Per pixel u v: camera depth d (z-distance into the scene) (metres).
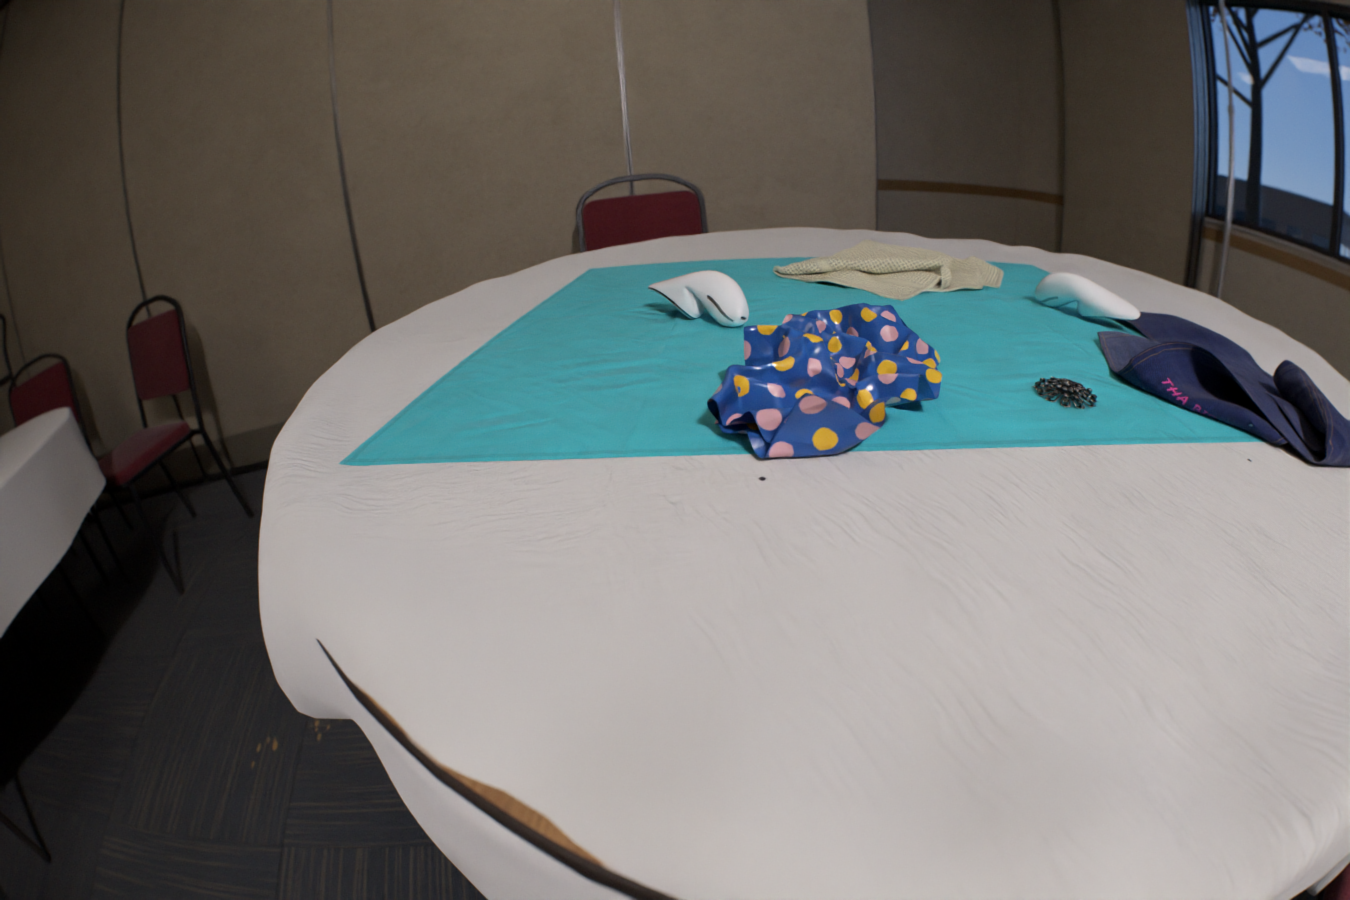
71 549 1.395
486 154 1.807
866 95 2.054
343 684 0.215
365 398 0.514
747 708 0.182
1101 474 0.301
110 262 1.386
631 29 1.716
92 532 1.610
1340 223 1.364
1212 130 2.010
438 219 1.866
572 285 0.935
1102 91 2.514
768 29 1.830
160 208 1.406
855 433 0.327
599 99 1.824
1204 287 2.470
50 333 1.340
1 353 1.195
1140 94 2.239
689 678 0.200
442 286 1.987
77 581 1.276
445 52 1.570
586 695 0.197
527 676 0.204
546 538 0.291
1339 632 0.138
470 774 0.165
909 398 0.351
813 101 2.021
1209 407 0.348
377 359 0.630
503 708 0.188
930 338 0.552
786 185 2.170
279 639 0.248
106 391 1.599
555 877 0.170
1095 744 0.143
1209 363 0.370
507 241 1.984
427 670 0.199
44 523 0.565
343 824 0.734
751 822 0.136
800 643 0.215
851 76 1.999
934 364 0.443
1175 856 0.091
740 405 0.374
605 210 1.727
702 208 1.791
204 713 0.898
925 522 0.279
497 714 0.185
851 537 0.274
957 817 0.131
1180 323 0.542
